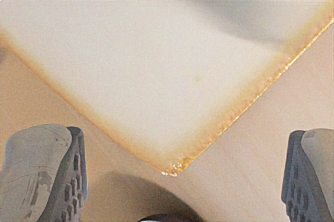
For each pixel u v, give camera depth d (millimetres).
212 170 225
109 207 283
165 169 210
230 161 217
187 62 178
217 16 163
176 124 195
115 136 216
